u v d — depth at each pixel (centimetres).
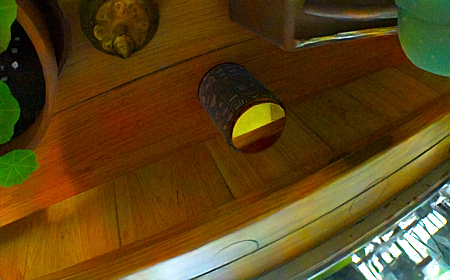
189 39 30.9
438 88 48.0
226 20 31.1
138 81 31.6
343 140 42.9
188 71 33.4
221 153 46.3
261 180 40.2
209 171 43.7
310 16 19.8
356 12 16.8
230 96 28.8
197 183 42.2
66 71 27.3
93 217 40.5
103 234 37.6
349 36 21.5
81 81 28.7
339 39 22.3
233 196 39.2
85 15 23.2
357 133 43.4
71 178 35.8
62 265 34.3
